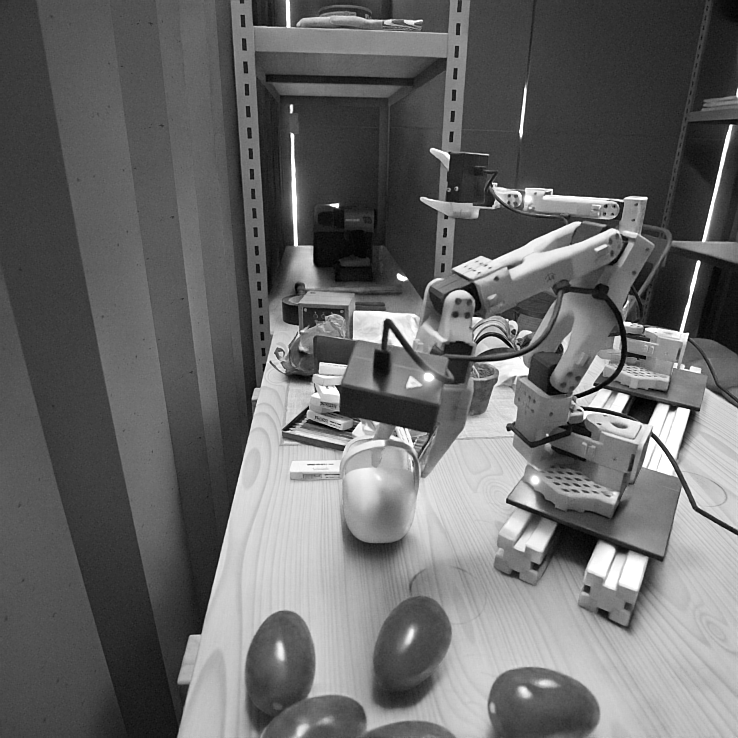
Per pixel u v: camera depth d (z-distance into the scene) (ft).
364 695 1.160
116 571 1.483
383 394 1.100
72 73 1.151
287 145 6.923
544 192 2.413
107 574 1.463
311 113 8.008
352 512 1.523
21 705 0.901
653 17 7.914
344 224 5.242
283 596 1.421
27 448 1.160
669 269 9.560
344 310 3.036
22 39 0.997
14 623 1.084
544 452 1.641
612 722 1.105
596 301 1.411
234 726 1.088
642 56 8.119
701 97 8.438
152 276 2.018
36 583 1.176
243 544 1.607
